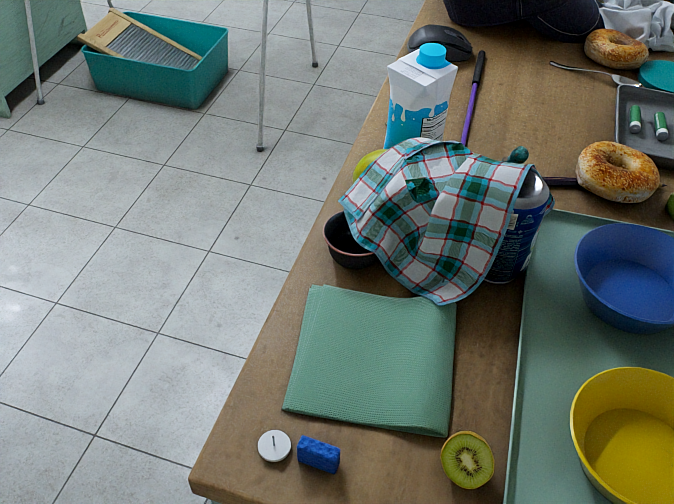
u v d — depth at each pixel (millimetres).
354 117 2363
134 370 1624
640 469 553
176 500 1402
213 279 1831
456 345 652
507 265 675
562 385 618
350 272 715
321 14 2890
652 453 563
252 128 2309
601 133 896
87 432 1506
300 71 2567
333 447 547
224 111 2377
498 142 877
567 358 639
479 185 634
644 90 937
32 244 1912
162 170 2147
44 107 2383
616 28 1074
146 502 1397
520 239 648
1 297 1774
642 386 585
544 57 1030
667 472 551
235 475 556
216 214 2009
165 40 2503
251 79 2524
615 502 529
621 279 701
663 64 1006
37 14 2343
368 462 566
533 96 954
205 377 1614
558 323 668
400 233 702
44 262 1864
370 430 587
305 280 707
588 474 535
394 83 749
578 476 556
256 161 2185
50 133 2277
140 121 2330
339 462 560
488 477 533
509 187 625
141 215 2001
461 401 608
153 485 1423
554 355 641
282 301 686
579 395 563
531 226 639
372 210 681
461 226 651
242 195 2069
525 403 604
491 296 695
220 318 1738
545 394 611
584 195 808
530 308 681
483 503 542
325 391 605
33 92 2450
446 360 624
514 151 748
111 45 2384
